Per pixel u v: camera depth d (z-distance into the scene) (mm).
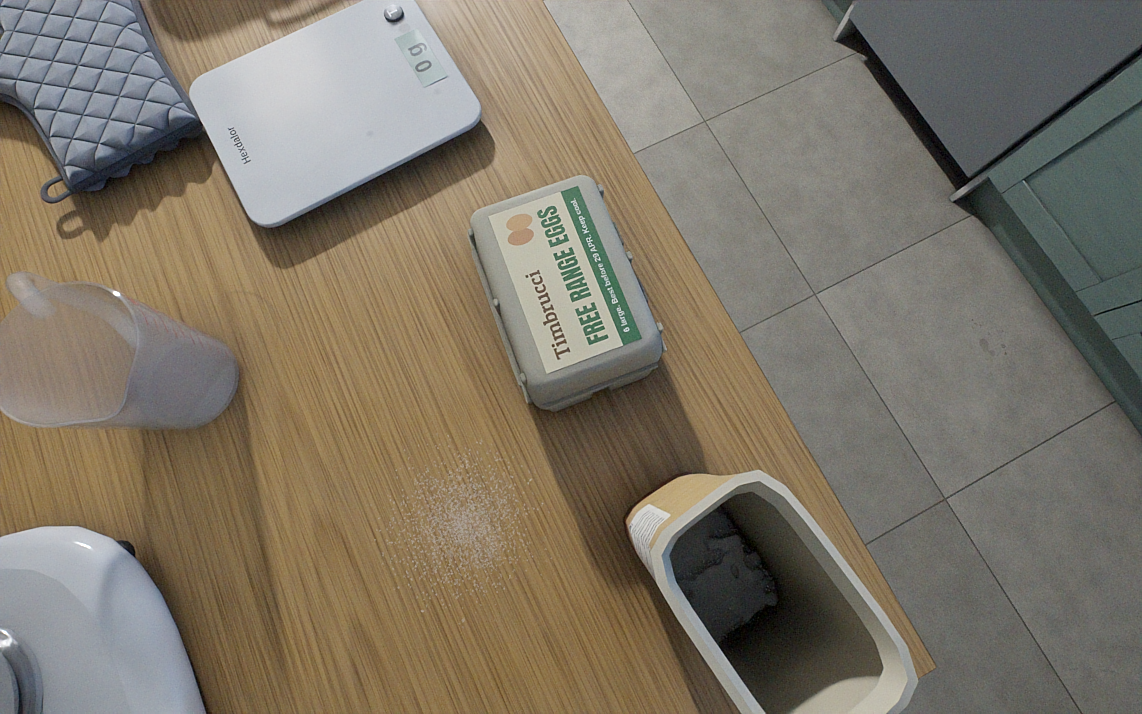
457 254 446
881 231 1444
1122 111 1009
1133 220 1078
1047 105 1119
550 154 468
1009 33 1124
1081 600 1235
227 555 391
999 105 1209
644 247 449
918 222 1451
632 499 402
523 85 484
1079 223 1174
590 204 380
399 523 397
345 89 461
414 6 482
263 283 439
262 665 375
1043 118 1138
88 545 366
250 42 493
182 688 351
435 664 375
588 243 373
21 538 364
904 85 1410
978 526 1271
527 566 391
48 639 345
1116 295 1166
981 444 1315
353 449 409
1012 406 1337
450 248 447
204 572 388
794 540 267
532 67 489
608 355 355
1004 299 1402
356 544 393
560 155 468
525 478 405
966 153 1336
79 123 441
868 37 1444
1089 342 1334
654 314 435
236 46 492
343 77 464
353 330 431
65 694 338
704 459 409
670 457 409
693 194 1466
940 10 1234
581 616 383
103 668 341
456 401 418
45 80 450
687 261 446
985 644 1212
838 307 1394
